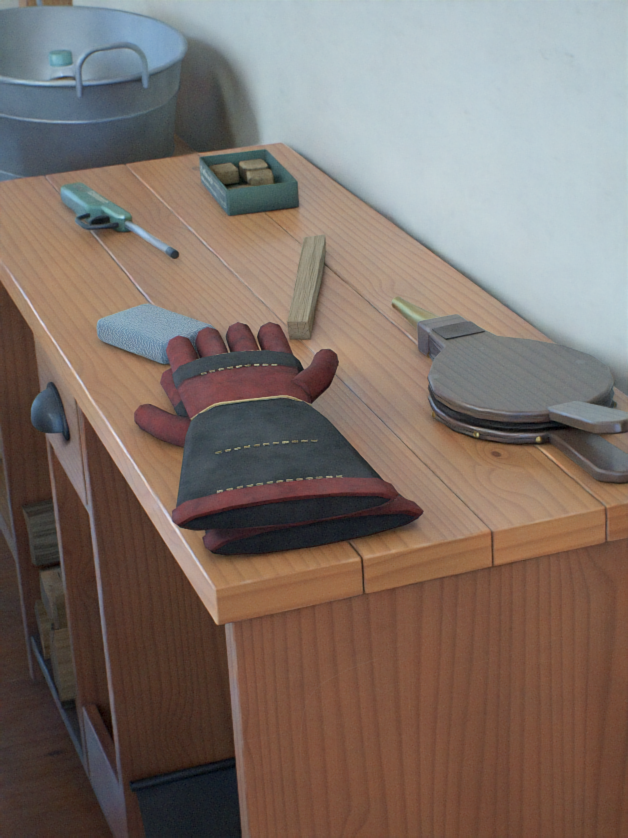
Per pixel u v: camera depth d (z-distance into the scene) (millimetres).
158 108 2571
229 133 2804
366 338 1820
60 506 2134
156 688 2008
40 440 2501
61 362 1835
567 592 1495
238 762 1468
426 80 2027
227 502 1394
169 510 1496
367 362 1763
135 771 2037
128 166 2429
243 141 2741
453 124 1977
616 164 1643
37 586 2577
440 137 2018
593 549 1489
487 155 1907
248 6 2599
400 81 2101
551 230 1794
